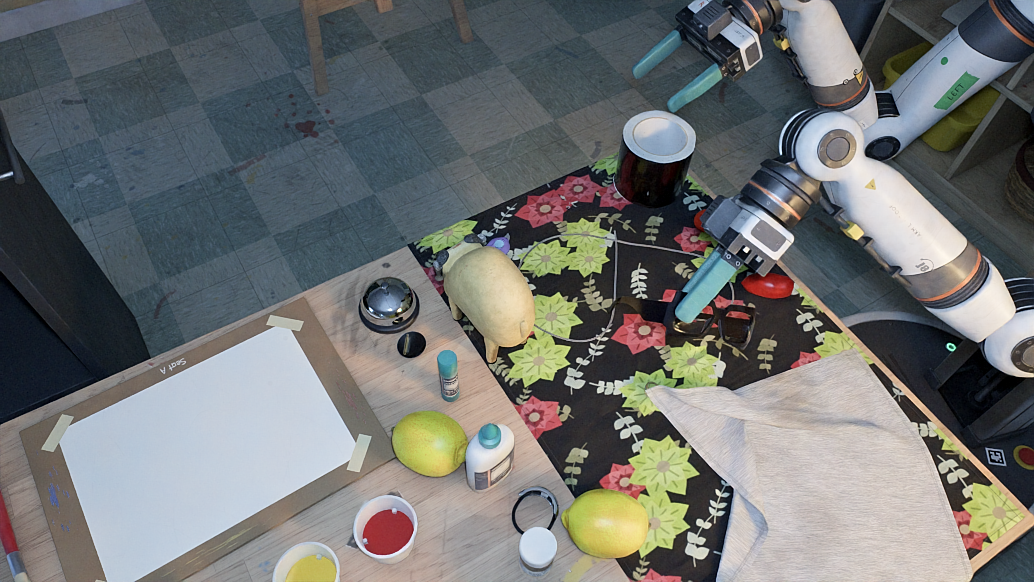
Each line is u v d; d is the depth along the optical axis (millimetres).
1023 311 778
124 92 2387
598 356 1036
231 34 2563
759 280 1077
